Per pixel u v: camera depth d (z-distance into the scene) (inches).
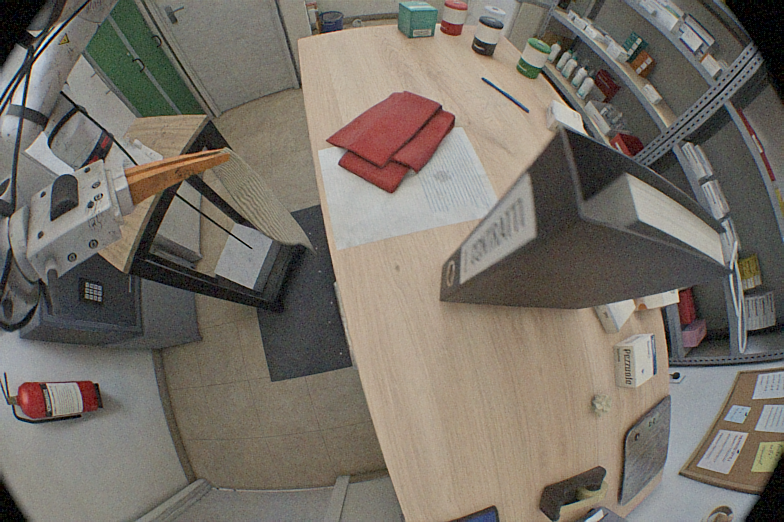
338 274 15.33
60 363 17.35
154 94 32.71
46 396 10.51
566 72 41.69
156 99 33.81
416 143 16.57
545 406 13.55
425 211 16.32
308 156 58.02
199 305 49.40
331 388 46.48
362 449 43.71
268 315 49.23
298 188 55.91
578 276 6.88
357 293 15.09
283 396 45.79
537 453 12.78
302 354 47.69
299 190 55.79
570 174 3.82
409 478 12.56
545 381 13.94
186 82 45.40
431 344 14.49
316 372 46.97
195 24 30.98
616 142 37.02
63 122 5.92
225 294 28.94
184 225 45.01
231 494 37.61
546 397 13.69
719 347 20.83
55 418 11.12
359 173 16.36
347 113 18.30
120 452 23.06
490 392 13.84
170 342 41.30
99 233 4.09
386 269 15.44
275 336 48.33
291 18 40.80
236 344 47.82
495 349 14.44
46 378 13.13
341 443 43.91
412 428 13.35
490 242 7.89
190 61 40.49
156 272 17.01
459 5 17.97
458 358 14.32
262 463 42.00
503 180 17.09
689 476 7.60
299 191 55.73
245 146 59.10
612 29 26.74
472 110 18.71
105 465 17.89
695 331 25.82
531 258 5.77
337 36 21.67
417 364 14.22
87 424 18.56
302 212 54.35
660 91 25.08
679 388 22.88
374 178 16.12
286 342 48.13
